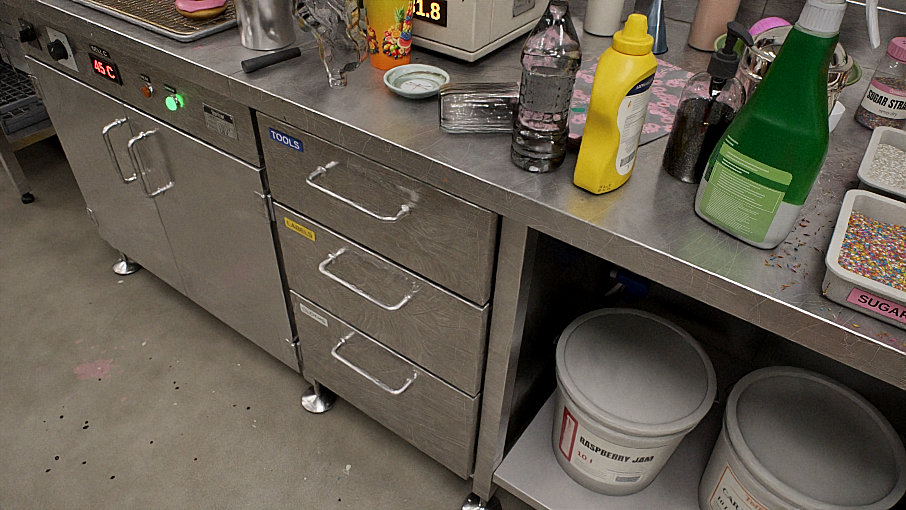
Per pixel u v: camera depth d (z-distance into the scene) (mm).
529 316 1050
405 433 1265
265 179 1090
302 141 944
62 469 1378
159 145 1245
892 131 762
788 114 548
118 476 1372
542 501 1151
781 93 546
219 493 1351
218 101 1030
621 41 611
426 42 977
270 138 992
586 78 944
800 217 680
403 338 1072
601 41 1070
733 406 1008
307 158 960
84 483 1355
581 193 702
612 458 1062
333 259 1064
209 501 1335
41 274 1875
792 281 596
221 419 1498
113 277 1875
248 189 1121
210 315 1766
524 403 1280
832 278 561
